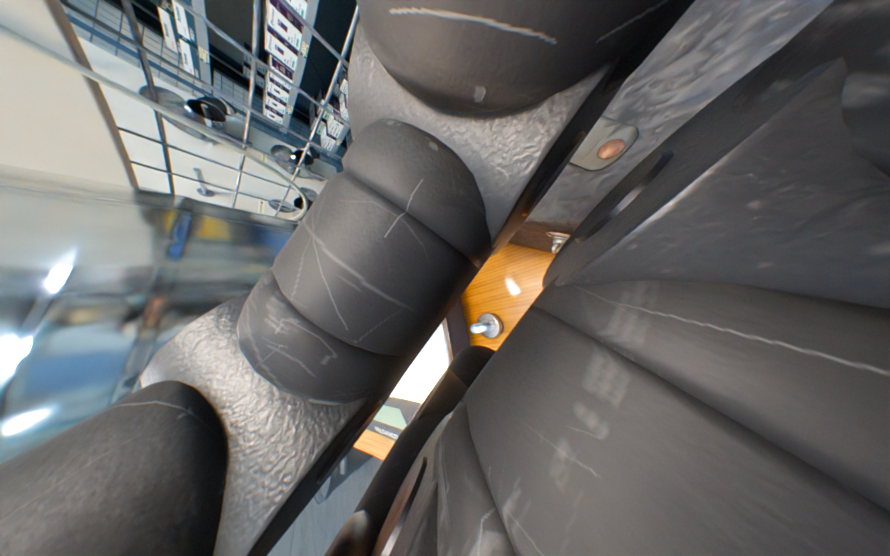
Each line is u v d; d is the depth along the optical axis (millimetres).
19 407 92
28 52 171
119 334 99
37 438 96
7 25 162
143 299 103
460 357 72
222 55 1685
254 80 205
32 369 91
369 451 344
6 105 196
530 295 197
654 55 68
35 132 212
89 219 108
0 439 92
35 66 176
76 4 1544
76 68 156
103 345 97
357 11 176
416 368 211
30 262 95
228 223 140
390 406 261
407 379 218
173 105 1273
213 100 1409
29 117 202
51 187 114
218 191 1334
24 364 91
